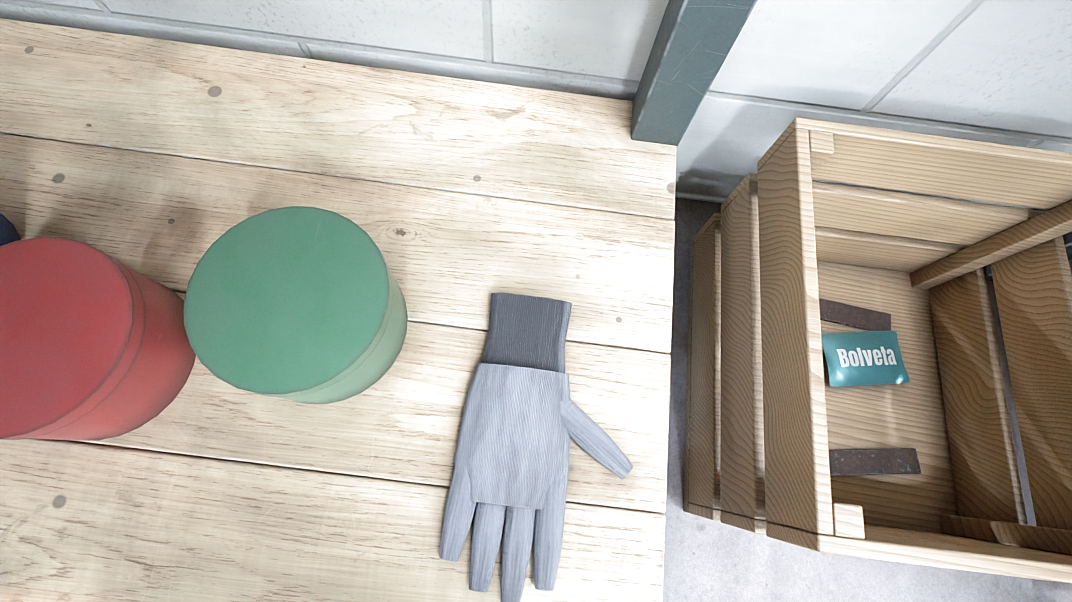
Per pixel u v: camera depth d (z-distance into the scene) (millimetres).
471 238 444
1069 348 476
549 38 461
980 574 567
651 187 468
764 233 457
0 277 334
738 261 506
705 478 520
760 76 474
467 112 483
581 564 369
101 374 318
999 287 555
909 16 399
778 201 438
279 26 485
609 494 385
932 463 588
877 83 466
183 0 469
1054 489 474
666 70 395
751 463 427
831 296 646
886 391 612
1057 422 478
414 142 470
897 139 425
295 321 334
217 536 363
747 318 469
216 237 432
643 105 438
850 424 597
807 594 552
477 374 395
